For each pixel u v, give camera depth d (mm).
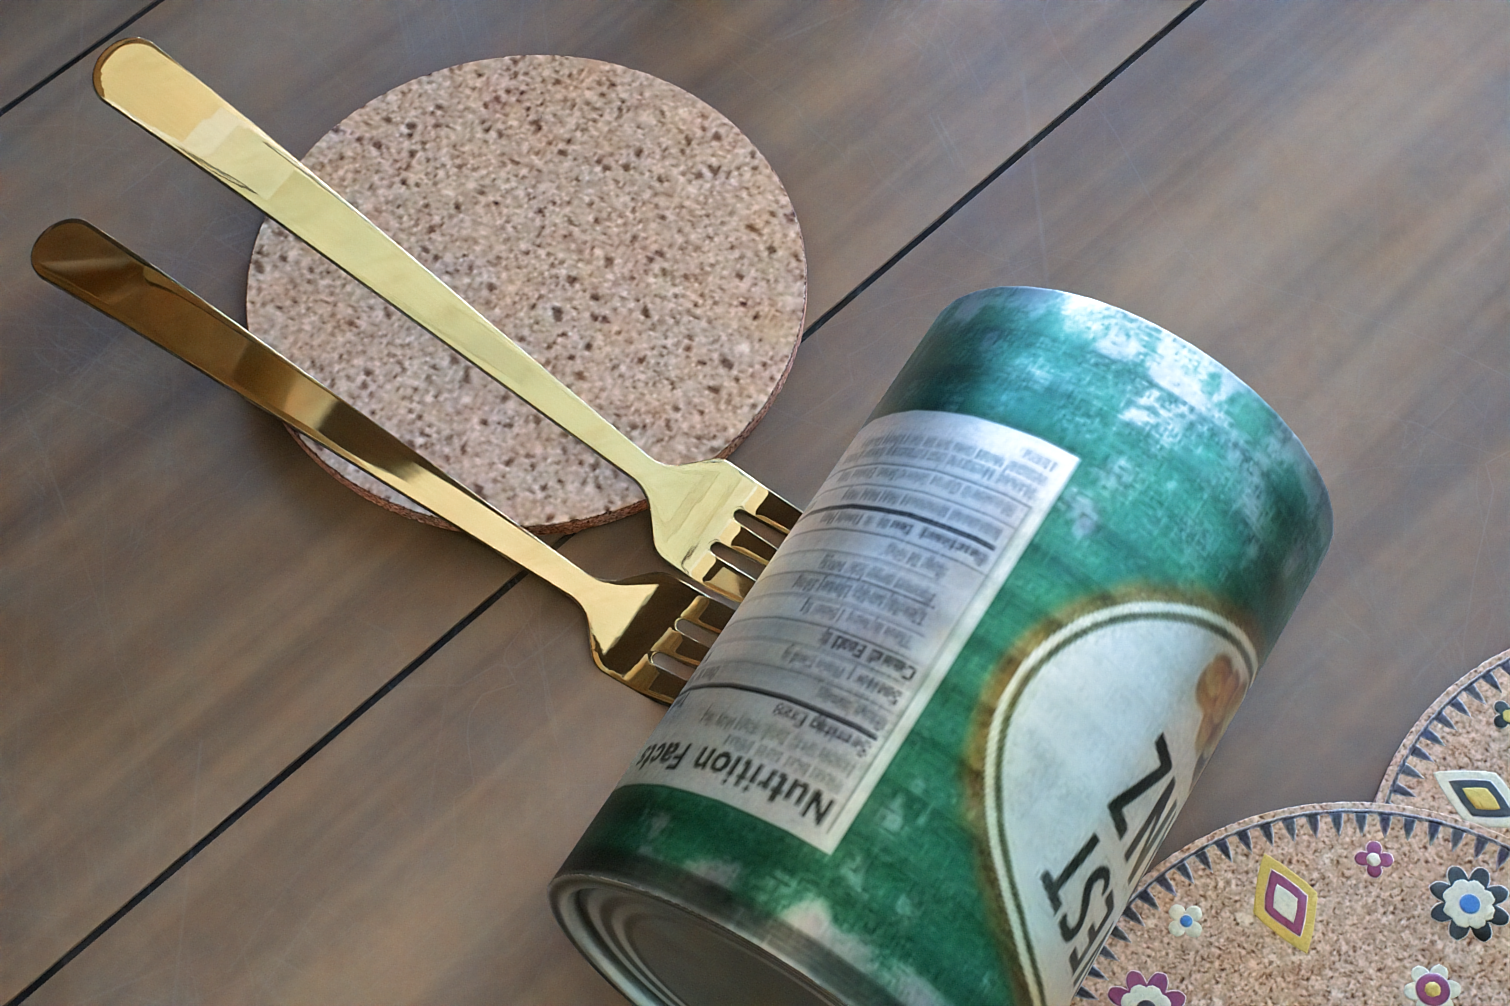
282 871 417
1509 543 441
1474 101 485
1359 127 482
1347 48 491
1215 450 374
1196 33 493
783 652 362
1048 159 480
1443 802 416
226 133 430
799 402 456
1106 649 360
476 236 470
